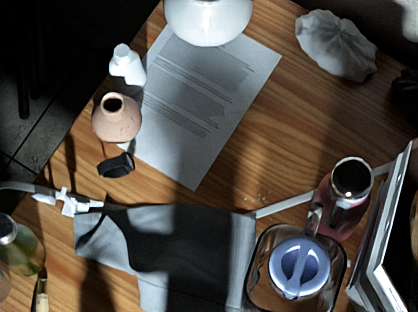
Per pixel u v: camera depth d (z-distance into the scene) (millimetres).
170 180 1382
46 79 2174
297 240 1101
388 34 1435
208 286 1312
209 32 1370
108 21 2088
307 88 1427
